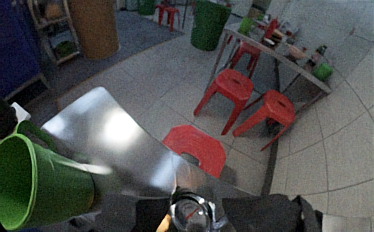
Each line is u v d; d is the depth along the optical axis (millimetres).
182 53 1743
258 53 1364
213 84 801
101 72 1071
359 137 235
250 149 889
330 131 424
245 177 700
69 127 115
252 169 755
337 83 520
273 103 738
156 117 916
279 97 810
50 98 616
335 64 593
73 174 58
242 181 674
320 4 1080
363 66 331
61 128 107
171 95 1128
